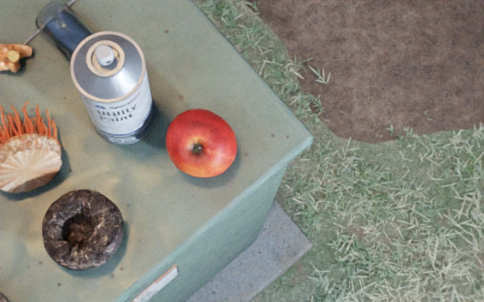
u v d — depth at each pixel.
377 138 1.967
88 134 1.022
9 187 0.970
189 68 1.042
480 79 1.996
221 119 0.977
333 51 2.000
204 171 0.966
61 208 0.959
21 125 1.009
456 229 1.933
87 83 0.852
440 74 1.995
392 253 1.915
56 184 1.009
